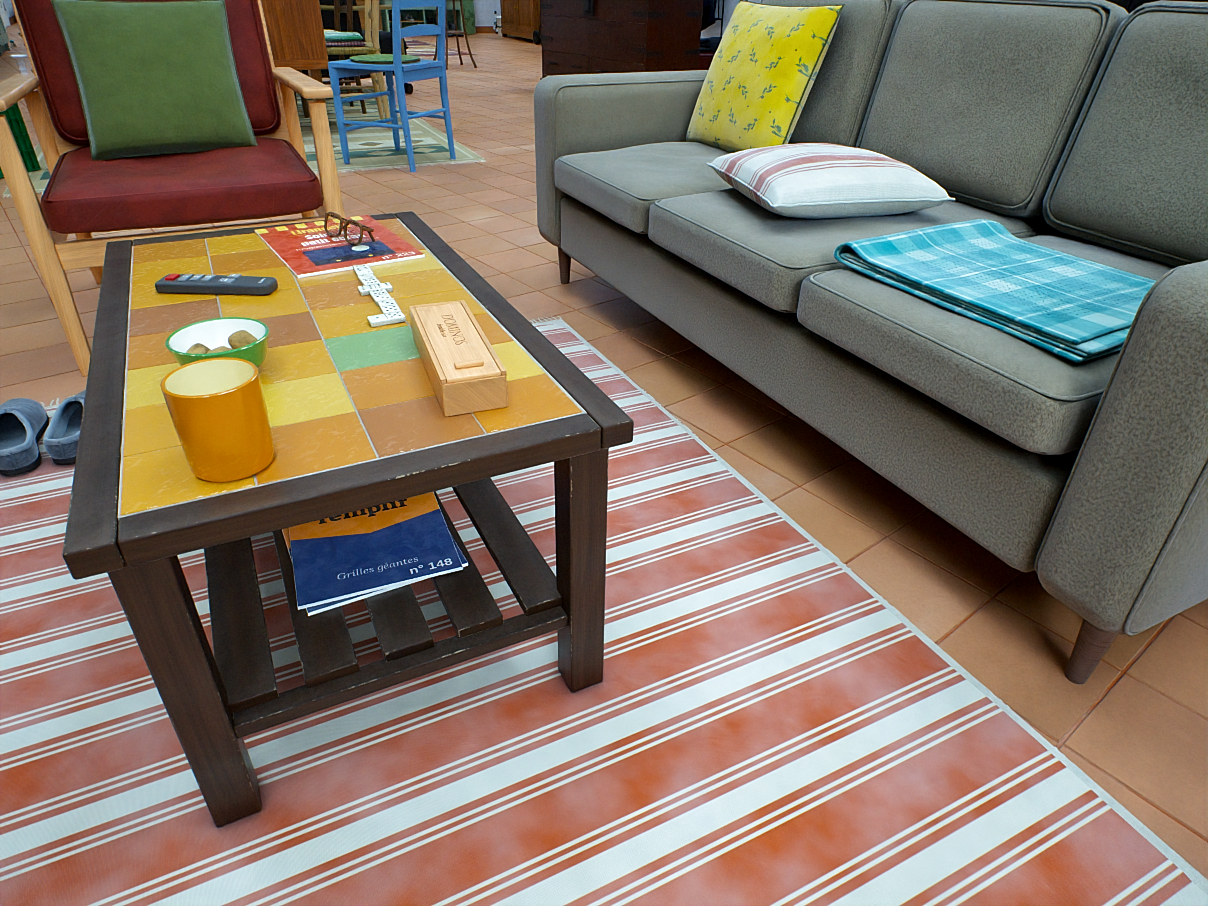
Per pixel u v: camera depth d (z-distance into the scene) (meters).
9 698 1.037
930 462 1.187
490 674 1.090
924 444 1.190
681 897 0.832
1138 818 0.926
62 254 1.725
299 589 0.989
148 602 0.711
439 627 1.165
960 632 1.184
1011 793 0.947
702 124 2.140
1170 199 1.295
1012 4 1.558
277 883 0.836
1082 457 0.952
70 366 1.891
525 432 0.818
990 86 1.579
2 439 1.568
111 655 1.105
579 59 5.945
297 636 0.933
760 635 1.165
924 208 1.524
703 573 1.282
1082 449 0.953
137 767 0.953
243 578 1.019
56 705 1.029
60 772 0.945
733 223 1.539
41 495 1.429
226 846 0.870
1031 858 0.878
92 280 2.398
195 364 0.729
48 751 0.969
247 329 0.936
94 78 1.843
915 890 0.844
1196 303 0.798
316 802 0.918
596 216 2.052
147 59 1.870
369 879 0.842
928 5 1.709
